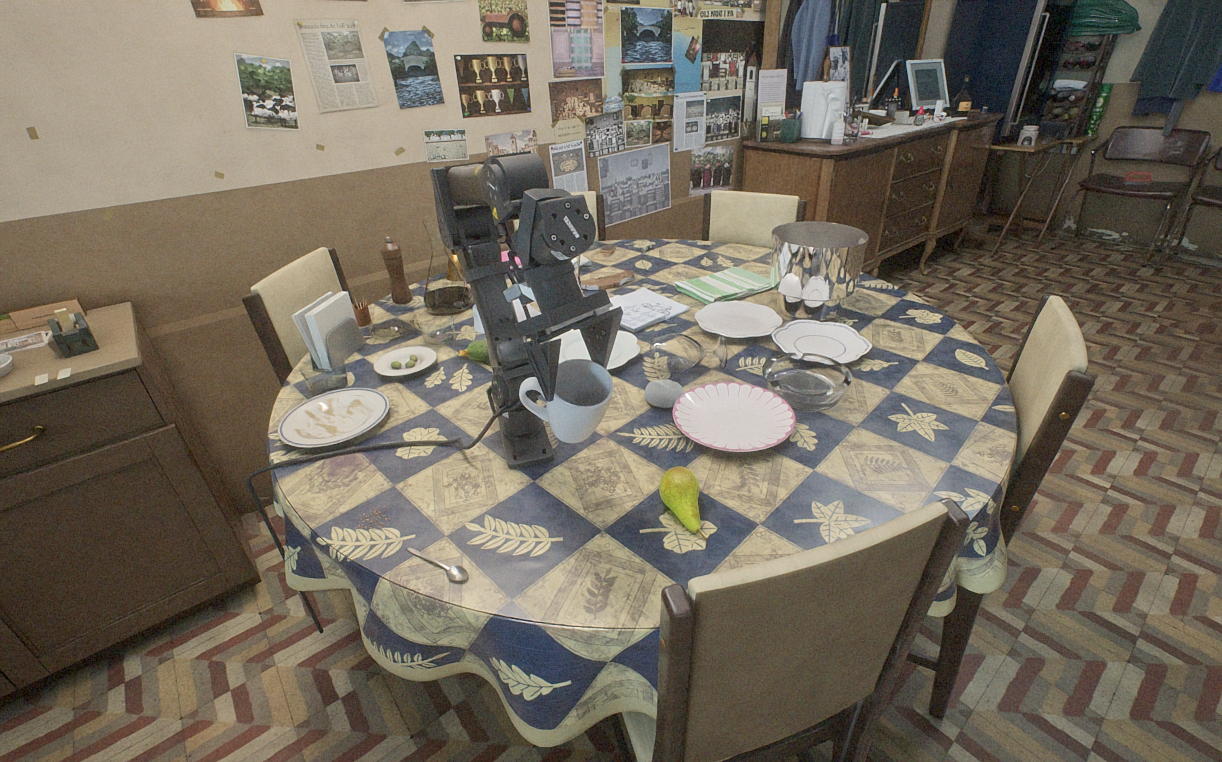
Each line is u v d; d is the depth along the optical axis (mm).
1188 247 3807
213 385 1681
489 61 1858
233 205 1552
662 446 937
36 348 1236
